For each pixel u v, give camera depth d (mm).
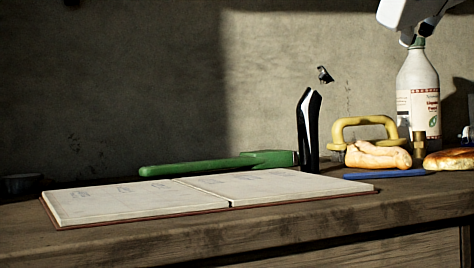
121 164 1178
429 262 805
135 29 1182
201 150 1243
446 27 1487
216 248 650
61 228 659
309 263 732
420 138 1185
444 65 1488
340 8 1365
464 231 827
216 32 1249
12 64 1094
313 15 1338
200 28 1235
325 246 740
